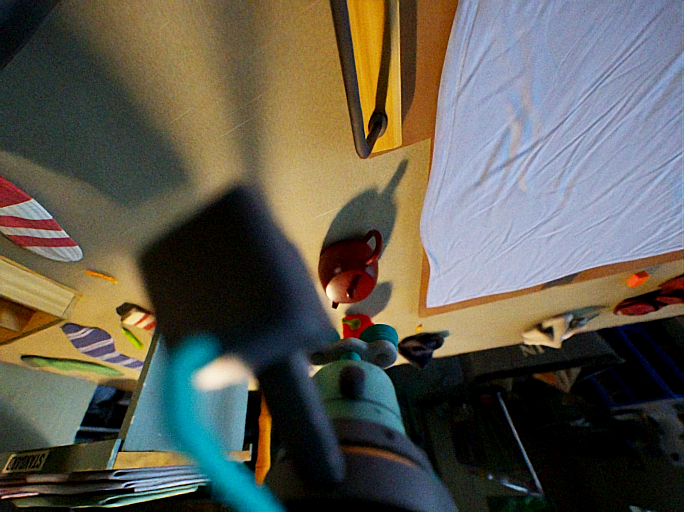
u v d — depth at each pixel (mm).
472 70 172
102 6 144
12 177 224
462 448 3937
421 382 4083
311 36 159
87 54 160
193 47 160
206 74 172
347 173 238
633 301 481
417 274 382
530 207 275
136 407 289
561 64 172
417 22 152
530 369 1580
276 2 146
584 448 4106
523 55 167
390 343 158
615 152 227
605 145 221
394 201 268
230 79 175
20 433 582
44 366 607
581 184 254
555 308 506
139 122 194
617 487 3608
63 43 156
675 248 349
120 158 215
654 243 338
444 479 5129
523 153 223
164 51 161
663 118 205
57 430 646
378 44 151
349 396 93
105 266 329
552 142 217
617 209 284
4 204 236
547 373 1665
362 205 270
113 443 252
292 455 53
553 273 385
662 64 175
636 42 165
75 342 511
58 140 201
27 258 309
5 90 173
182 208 261
